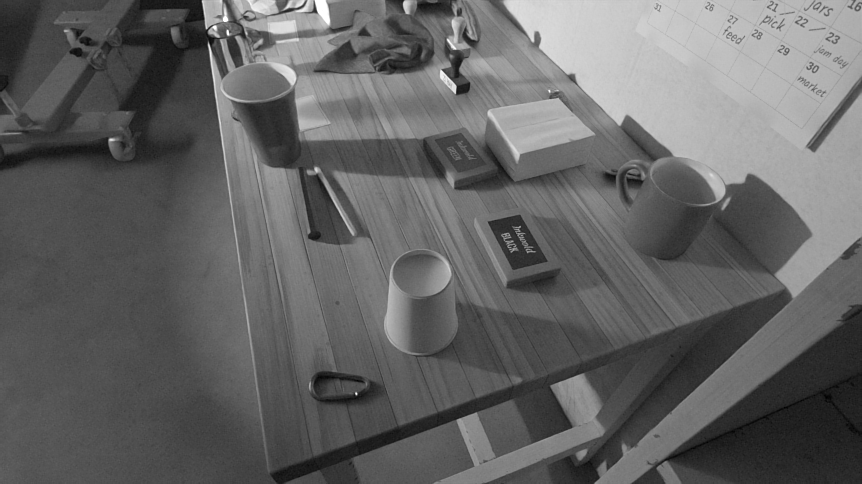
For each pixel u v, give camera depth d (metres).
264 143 0.636
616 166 0.693
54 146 1.911
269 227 0.602
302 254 0.574
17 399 1.242
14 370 1.293
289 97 0.605
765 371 0.232
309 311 0.523
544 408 1.255
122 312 1.418
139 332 1.376
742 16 0.517
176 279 1.500
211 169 1.841
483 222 0.592
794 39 0.473
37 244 1.581
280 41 0.912
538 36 0.914
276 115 0.607
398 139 0.724
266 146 0.641
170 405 1.240
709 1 0.549
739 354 0.245
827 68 0.452
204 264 1.541
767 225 0.562
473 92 0.812
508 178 0.671
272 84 0.653
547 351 0.497
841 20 0.431
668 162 0.559
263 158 0.664
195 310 1.428
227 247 1.589
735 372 0.250
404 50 0.861
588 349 0.499
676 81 0.634
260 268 0.559
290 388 0.465
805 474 0.329
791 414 0.356
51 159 1.860
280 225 0.604
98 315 1.410
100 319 1.401
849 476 0.328
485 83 0.832
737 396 0.253
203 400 1.250
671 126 0.661
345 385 0.468
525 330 0.513
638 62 0.689
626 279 0.560
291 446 0.430
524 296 0.541
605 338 0.508
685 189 0.580
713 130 0.599
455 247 0.587
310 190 0.631
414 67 0.862
